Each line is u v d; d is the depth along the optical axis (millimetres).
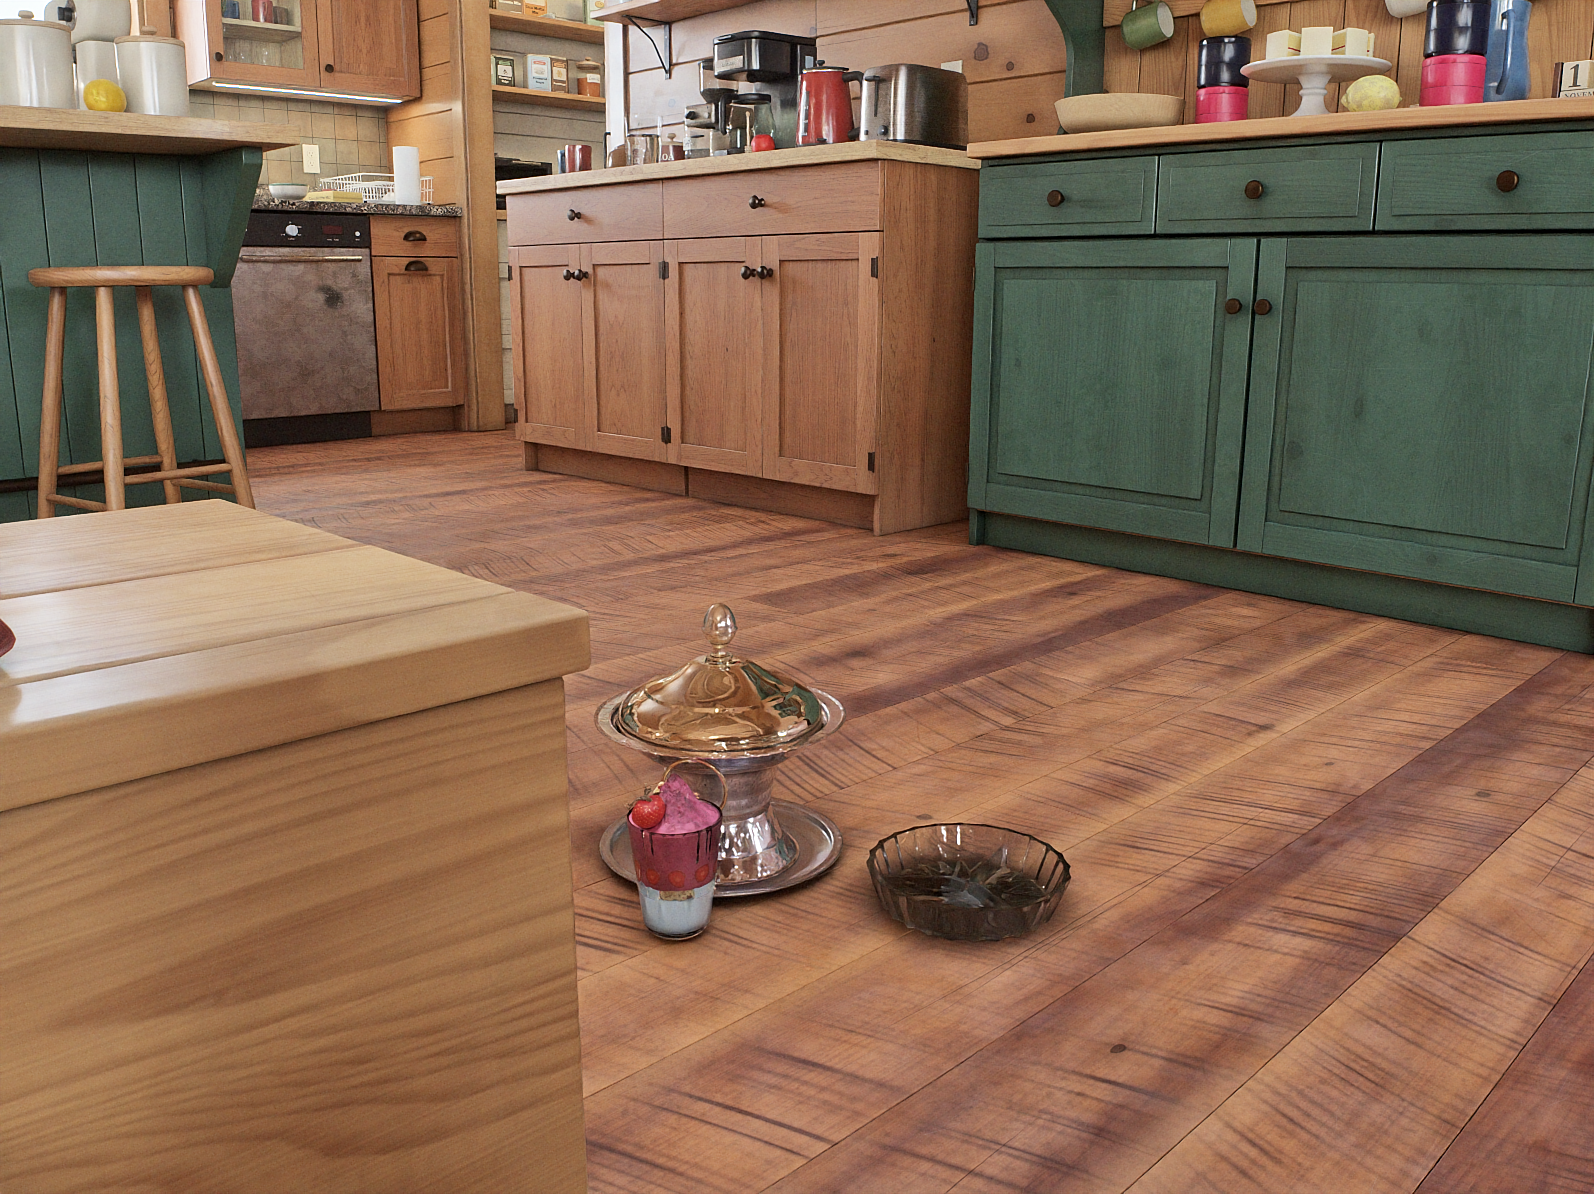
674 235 3411
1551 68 2317
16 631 471
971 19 3240
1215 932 1177
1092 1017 1039
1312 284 2284
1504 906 1221
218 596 527
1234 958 1130
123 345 2719
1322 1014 1039
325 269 4777
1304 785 1532
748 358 3281
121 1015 407
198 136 2440
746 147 3203
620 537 3052
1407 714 1791
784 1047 997
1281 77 2422
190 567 583
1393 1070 960
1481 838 1377
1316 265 2269
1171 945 1154
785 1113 916
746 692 1255
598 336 3740
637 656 2065
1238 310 2365
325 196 4822
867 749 1652
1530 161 1986
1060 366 2700
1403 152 2127
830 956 1136
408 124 5343
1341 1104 920
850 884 1276
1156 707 1822
